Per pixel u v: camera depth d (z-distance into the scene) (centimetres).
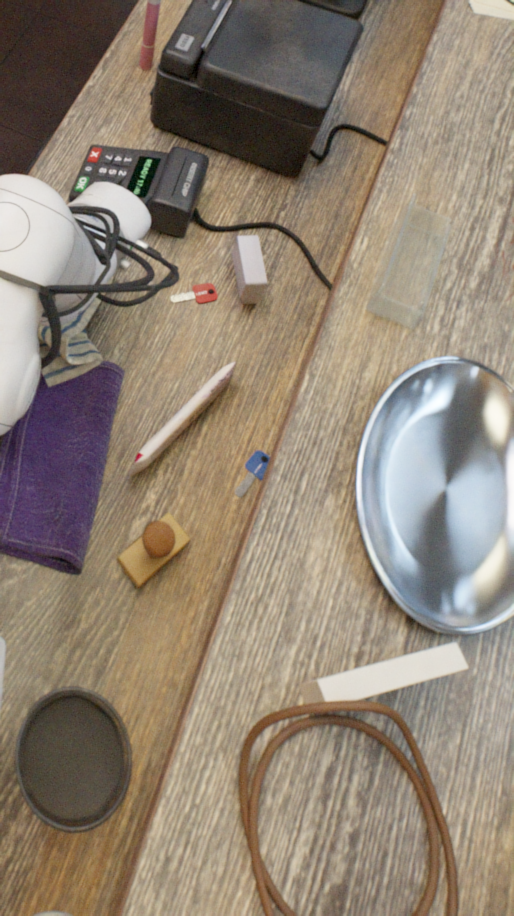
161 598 73.8
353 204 95.5
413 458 63.2
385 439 63.6
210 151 99.6
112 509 77.7
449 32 86.5
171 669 71.0
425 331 68.8
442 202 75.5
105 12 234.5
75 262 55.2
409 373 65.0
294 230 93.7
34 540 75.2
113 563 75.2
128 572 73.0
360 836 51.6
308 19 92.6
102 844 65.1
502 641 57.0
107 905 63.3
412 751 52.1
